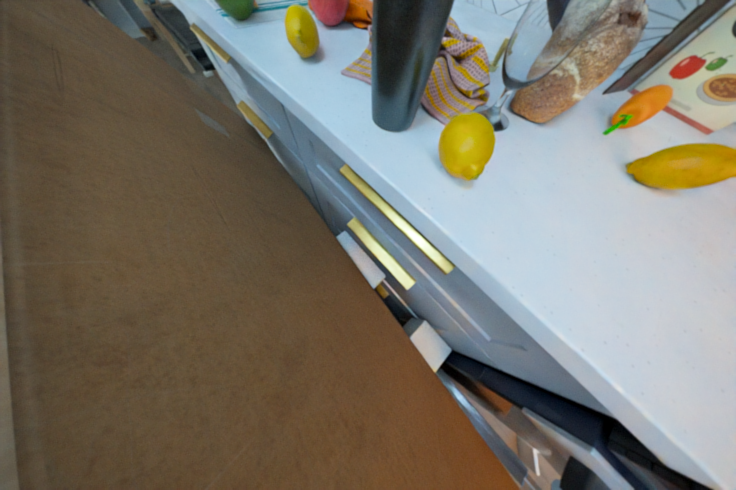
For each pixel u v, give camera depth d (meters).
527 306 0.129
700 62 0.232
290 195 0.383
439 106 0.222
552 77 0.184
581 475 0.168
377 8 0.121
